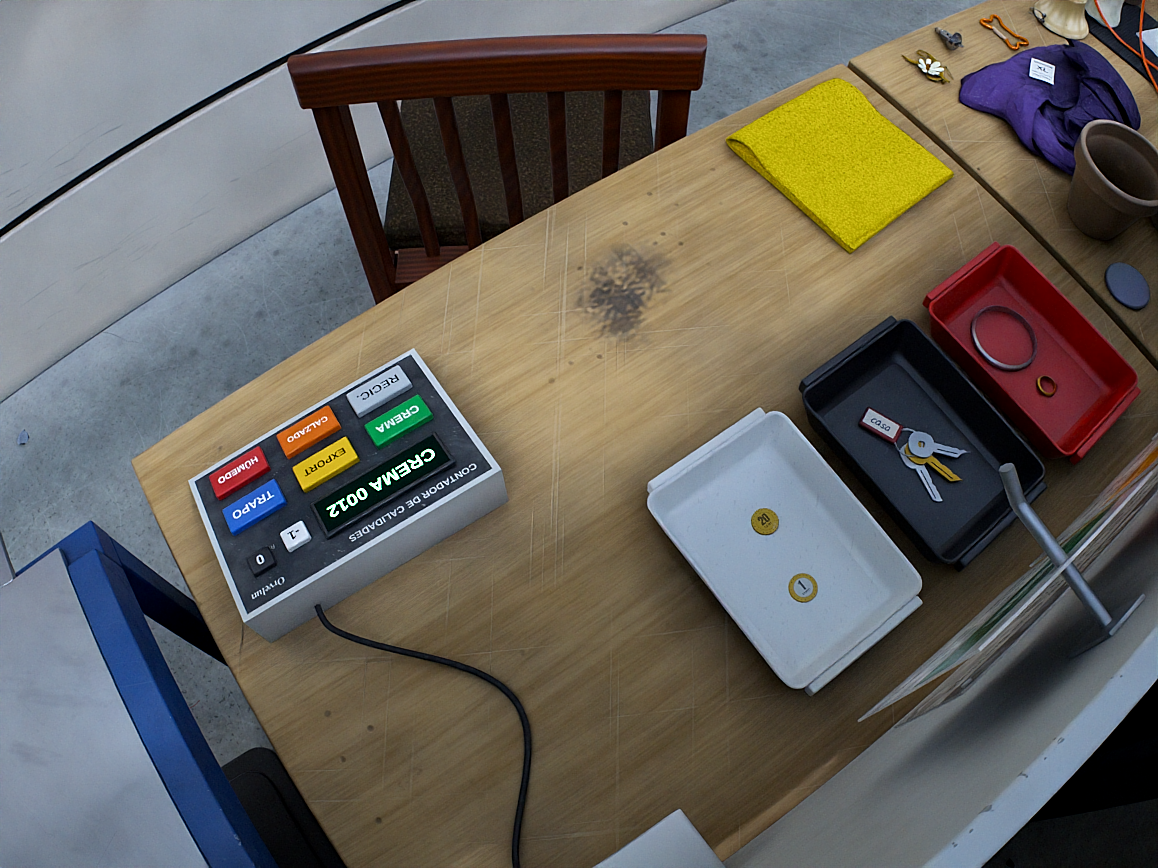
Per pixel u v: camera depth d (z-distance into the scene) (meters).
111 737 0.560
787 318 0.810
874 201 0.857
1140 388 0.784
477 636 0.688
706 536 0.719
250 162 1.775
